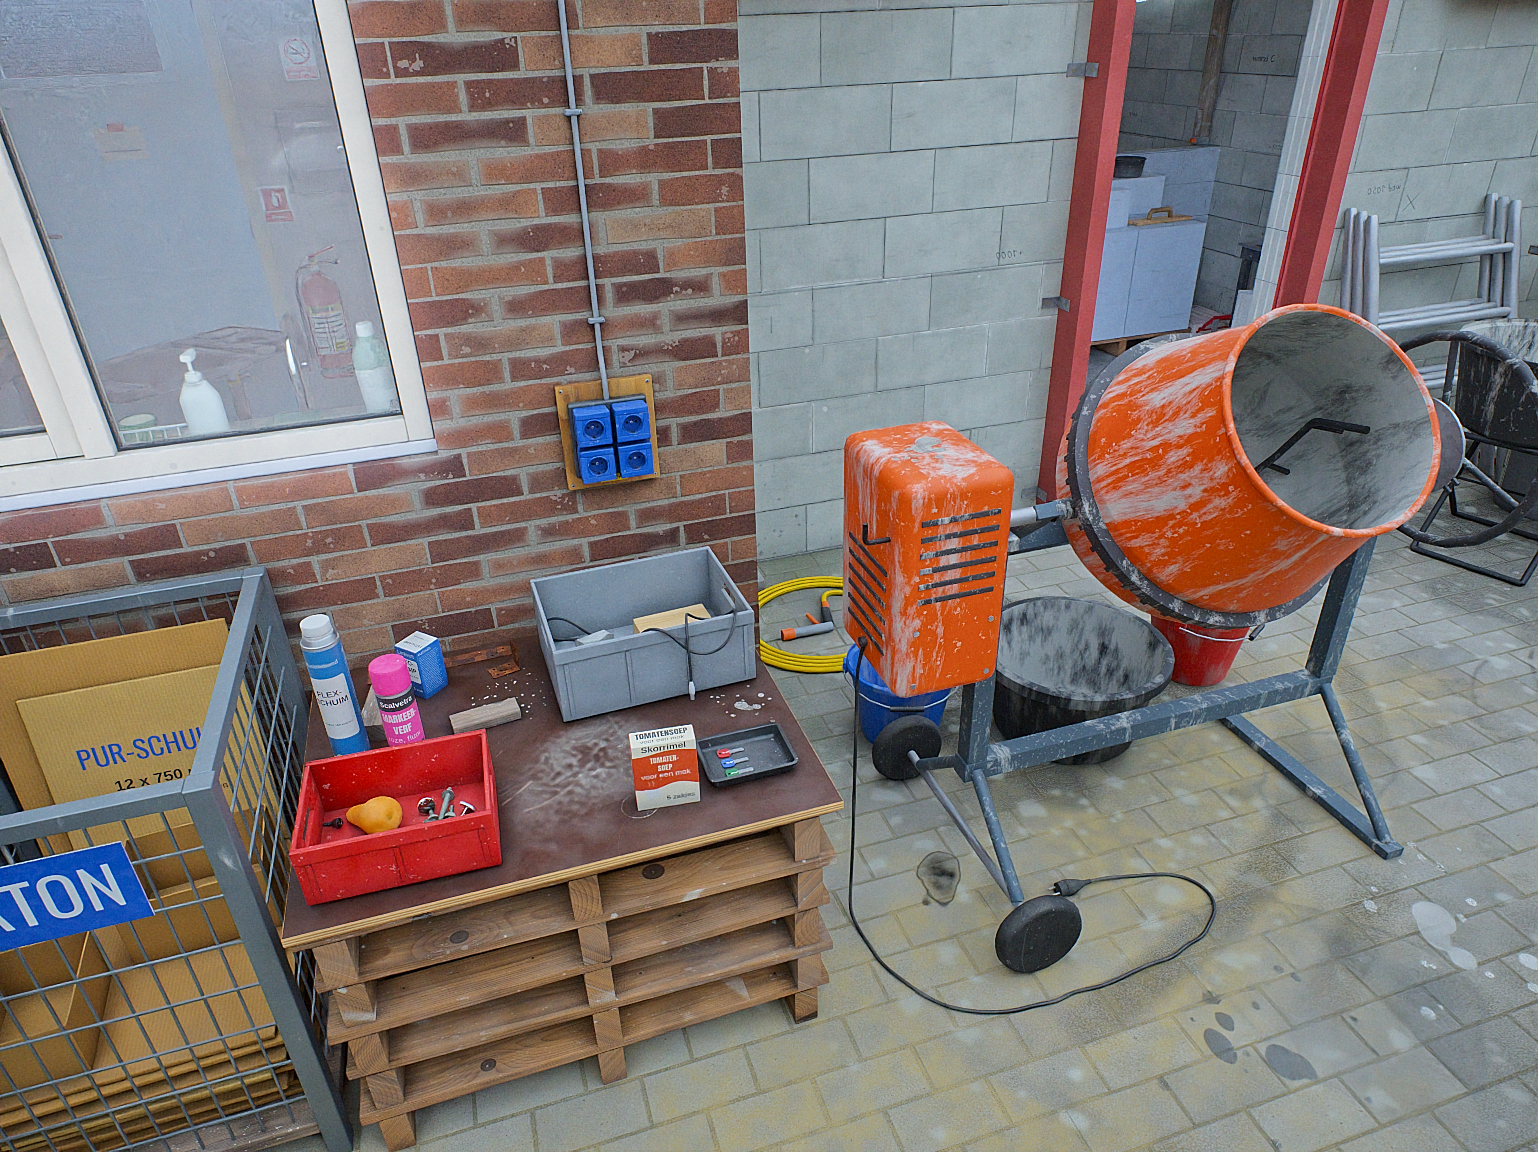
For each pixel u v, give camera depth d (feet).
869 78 10.140
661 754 5.551
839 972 7.090
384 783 5.745
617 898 5.740
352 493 6.643
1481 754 8.871
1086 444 6.502
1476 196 13.149
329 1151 6.022
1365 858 7.855
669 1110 6.241
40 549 6.220
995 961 7.128
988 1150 5.953
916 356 11.756
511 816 5.714
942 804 8.072
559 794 5.863
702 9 5.941
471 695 6.757
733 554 7.750
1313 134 11.987
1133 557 6.324
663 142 6.217
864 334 11.426
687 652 6.365
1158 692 8.470
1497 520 12.730
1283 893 7.579
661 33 5.935
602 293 6.531
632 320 6.672
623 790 5.874
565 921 5.607
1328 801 8.303
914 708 8.651
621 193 6.282
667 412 7.048
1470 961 6.996
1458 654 10.211
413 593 7.101
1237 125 19.552
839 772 8.950
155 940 6.181
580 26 5.792
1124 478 6.181
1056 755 7.607
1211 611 6.418
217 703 5.247
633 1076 6.451
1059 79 10.735
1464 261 13.601
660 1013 6.405
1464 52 12.089
